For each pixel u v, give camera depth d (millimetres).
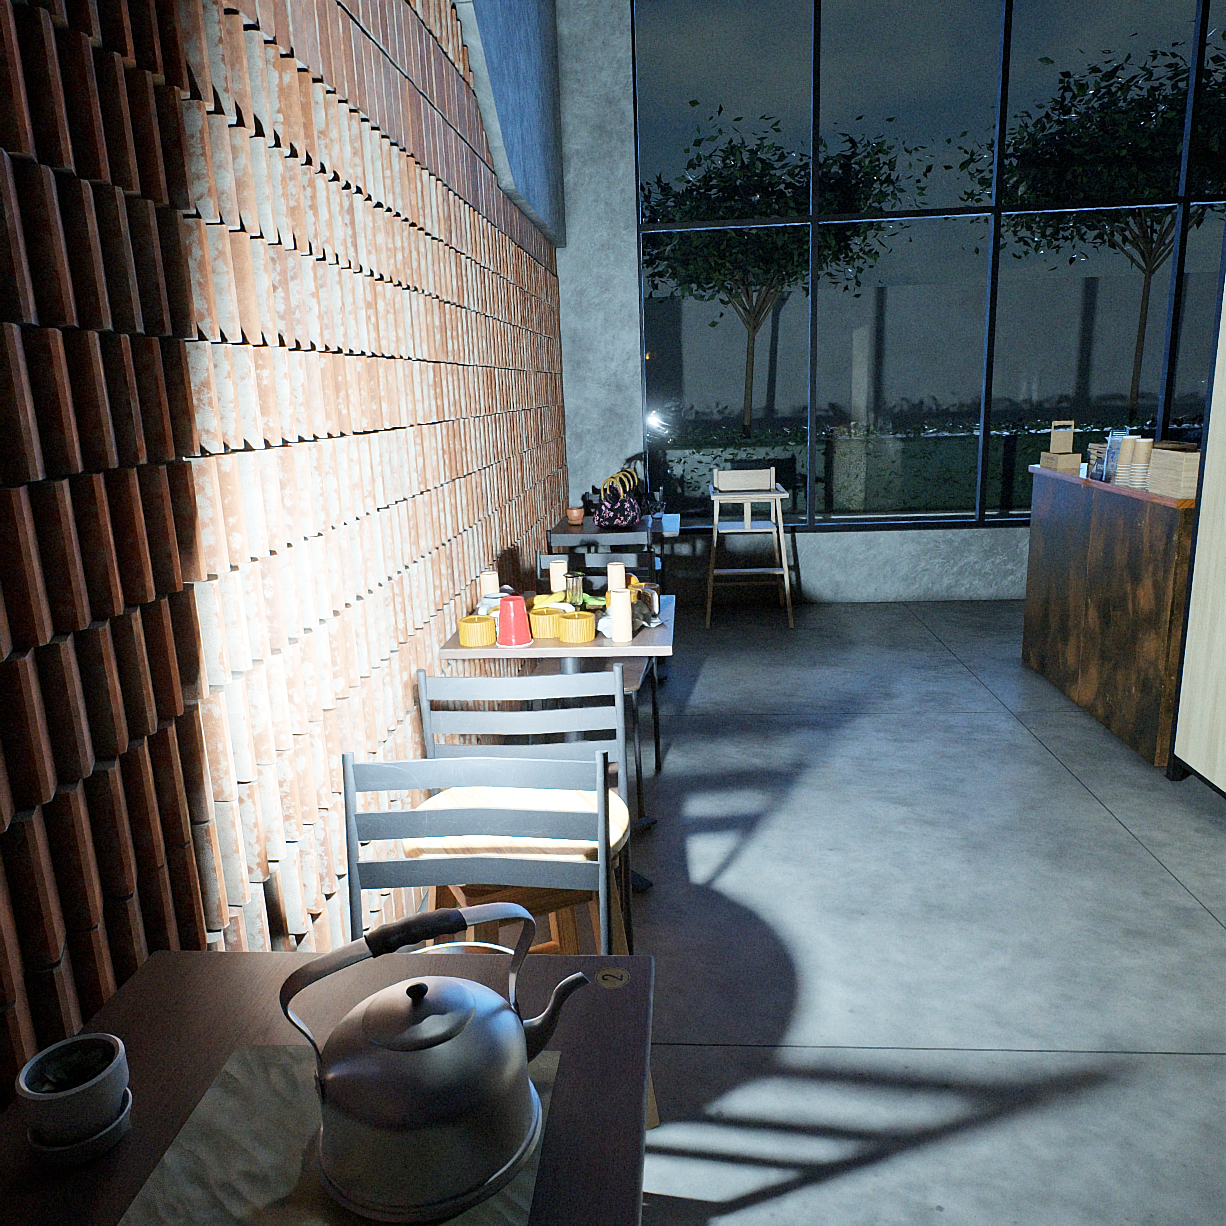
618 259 5623
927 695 4192
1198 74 5231
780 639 5195
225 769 1534
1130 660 3512
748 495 5167
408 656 2510
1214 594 2944
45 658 1131
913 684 4349
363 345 2242
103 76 1265
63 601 1155
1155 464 3292
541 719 1980
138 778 1292
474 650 2419
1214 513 2935
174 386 1423
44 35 1124
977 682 4343
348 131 2143
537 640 2478
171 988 1058
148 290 1356
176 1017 1008
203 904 1504
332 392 2017
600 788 1484
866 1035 2036
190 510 1437
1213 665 2957
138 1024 999
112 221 1261
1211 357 2932
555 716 1981
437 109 2942
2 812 1028
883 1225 1578
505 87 3770
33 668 1103
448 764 1522
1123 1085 1866
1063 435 4318
